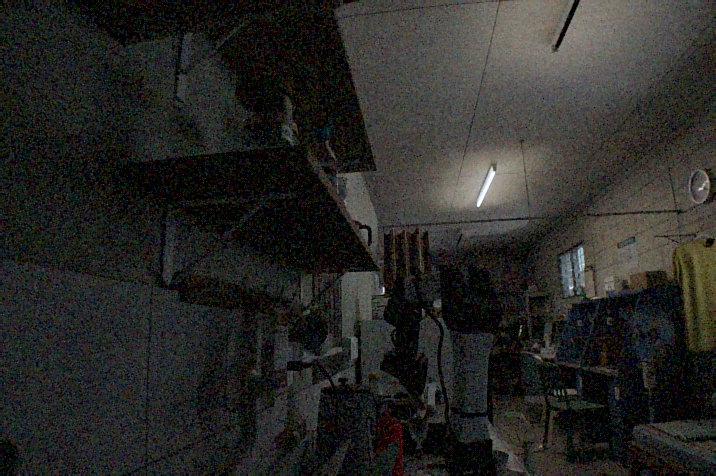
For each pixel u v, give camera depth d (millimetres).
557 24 2082
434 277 858
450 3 1981
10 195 306
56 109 354
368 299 2646
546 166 4071
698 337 2366
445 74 2573
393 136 3398
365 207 2732
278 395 724
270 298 697
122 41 438
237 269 734
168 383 494
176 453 497
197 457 545
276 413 712
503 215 5817
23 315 303
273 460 824
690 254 2459
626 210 4134
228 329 664
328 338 1013
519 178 4393
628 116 3057
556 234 6414
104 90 418
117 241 435
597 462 3285
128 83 458
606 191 4578
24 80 317
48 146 345
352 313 1981
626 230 4158
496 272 8549
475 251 8450
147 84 494
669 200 3342
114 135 434
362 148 1087
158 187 481
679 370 3121
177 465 497
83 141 388
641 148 3623
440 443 1163
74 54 374
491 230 6688
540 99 2854
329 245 823
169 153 540
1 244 297
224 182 472
